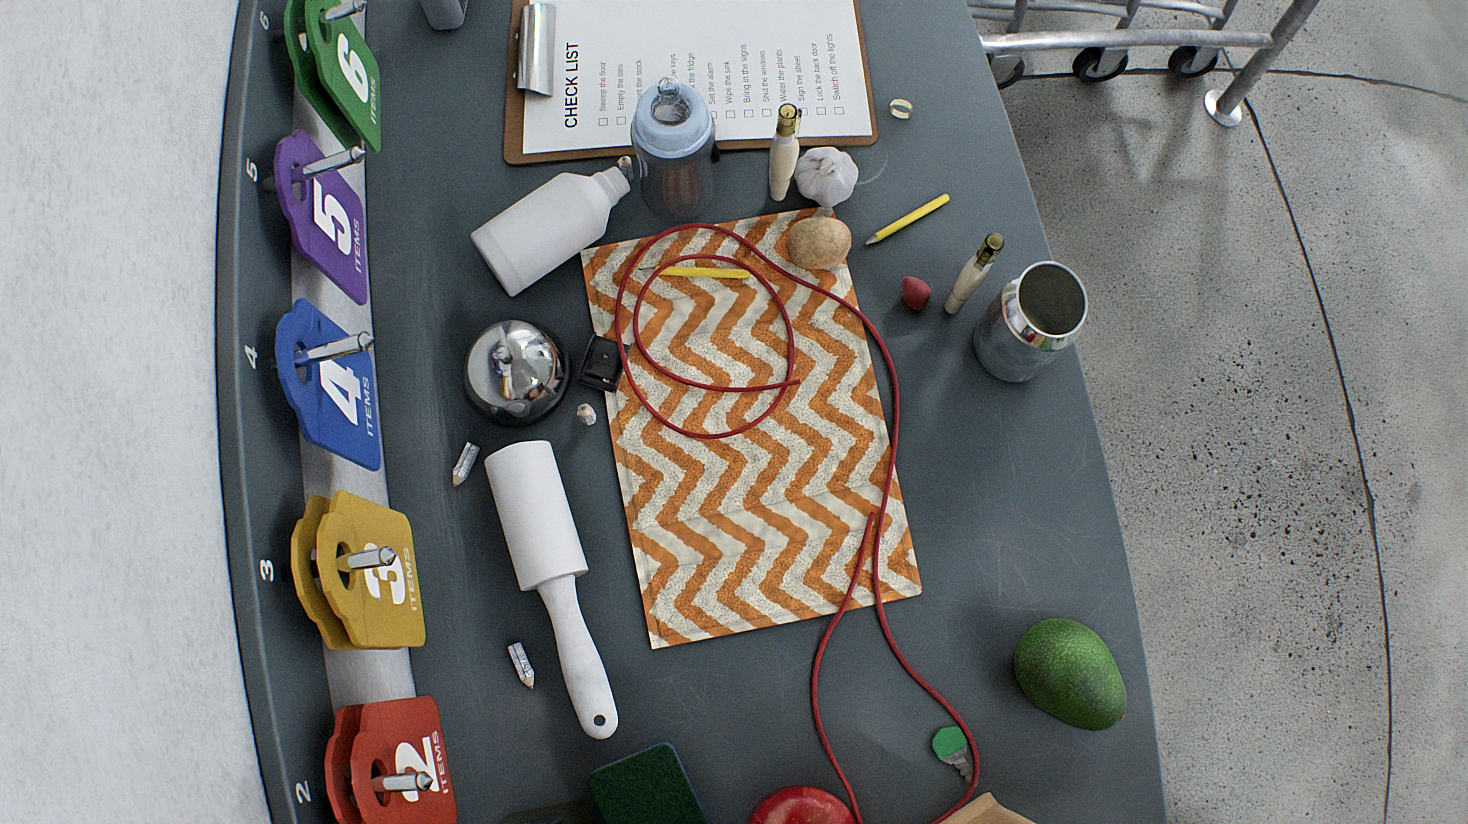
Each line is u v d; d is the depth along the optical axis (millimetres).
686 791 685
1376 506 1680
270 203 544
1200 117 1860
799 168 783
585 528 752
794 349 776
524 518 702
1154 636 1632
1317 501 1684
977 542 750
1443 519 1672
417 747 539
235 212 492
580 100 826
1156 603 1645
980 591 742
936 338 785
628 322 783
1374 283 1787
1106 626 736
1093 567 746
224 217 492
